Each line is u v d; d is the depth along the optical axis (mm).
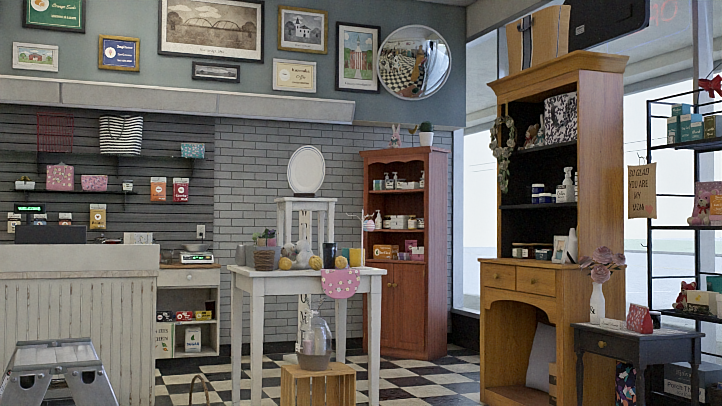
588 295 3753
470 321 6404
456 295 6746
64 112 5561
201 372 5302
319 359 3138
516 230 4569
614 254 3471
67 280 3526
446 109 6473
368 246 6262
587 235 3774
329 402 3348
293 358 5683
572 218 4277
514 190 4572
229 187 6023
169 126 5844
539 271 3885
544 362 4281
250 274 3254
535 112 4646
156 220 5786
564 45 4178
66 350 1981
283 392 3212
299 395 3297
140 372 3634
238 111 5757
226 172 6014
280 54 5929
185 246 5621
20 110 5449
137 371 3632
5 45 5189
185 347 5553
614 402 3794
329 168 6344
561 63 3890
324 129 6336
